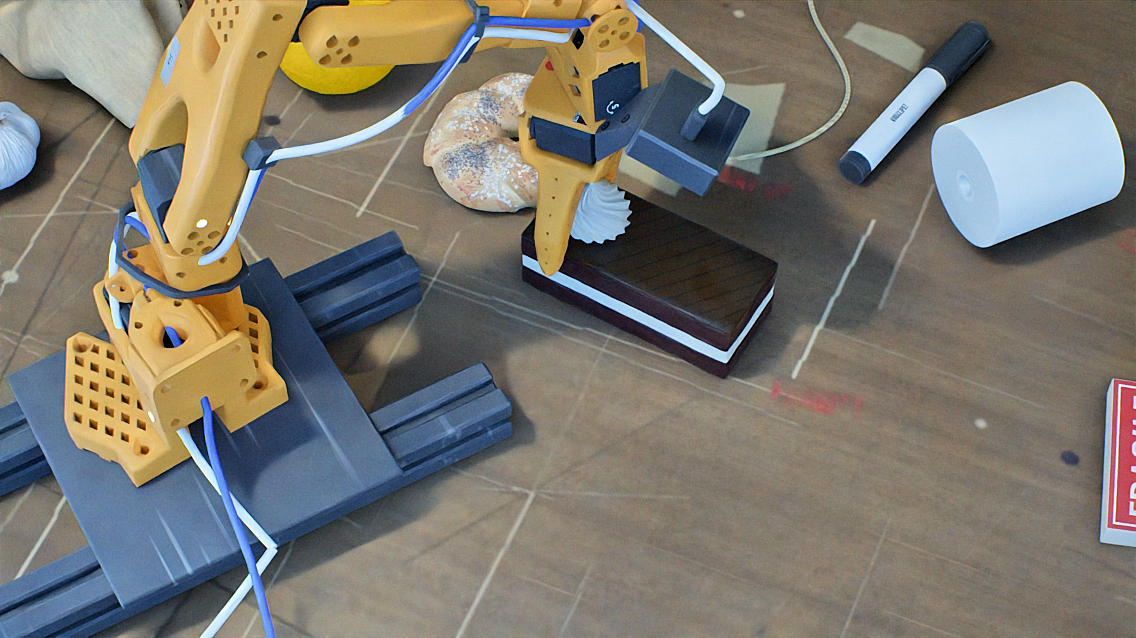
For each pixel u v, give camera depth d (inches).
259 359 39.83
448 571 39.58
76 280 43.49
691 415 41.60
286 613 39.08
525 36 35.85
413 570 39.62
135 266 37.73
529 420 41.50
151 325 37.60
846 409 41.67
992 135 42.21
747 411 41.65
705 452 41.11
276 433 39.63
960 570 39.58
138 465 38.49
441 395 40.40
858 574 39.55
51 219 44.42
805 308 43.07
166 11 45.48
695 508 40.39
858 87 46.51
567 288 42.67
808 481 40.73
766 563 39.70
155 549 38.18
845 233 44.17
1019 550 39.82
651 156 37.83
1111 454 40.35
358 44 34.20
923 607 39.14
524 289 43.30
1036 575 39.50
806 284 43.41
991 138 42.17
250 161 35.04
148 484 38.98
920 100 45.50
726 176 45.00
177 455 38.95
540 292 43.26
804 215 44.41
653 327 42.03
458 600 39.23
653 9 47.80
